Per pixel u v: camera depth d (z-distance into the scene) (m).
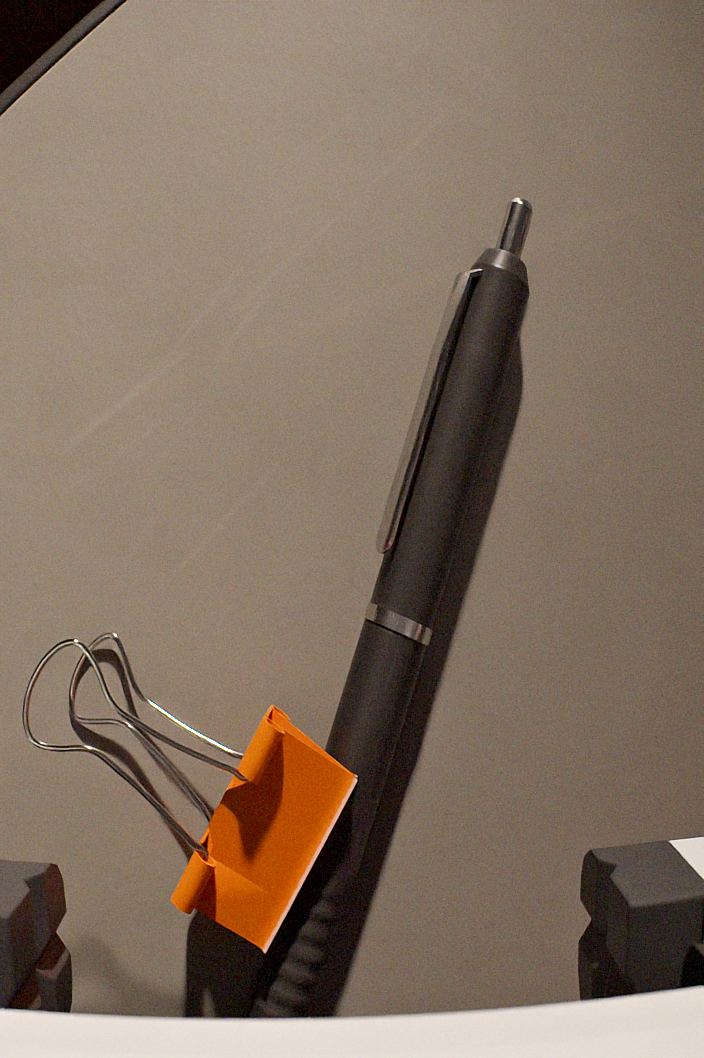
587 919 0.134
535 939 0.133
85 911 0.129
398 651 0.124
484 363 0.127
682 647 0.137
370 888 0.132
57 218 0.134
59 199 0.134
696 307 0.141
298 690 0.133
